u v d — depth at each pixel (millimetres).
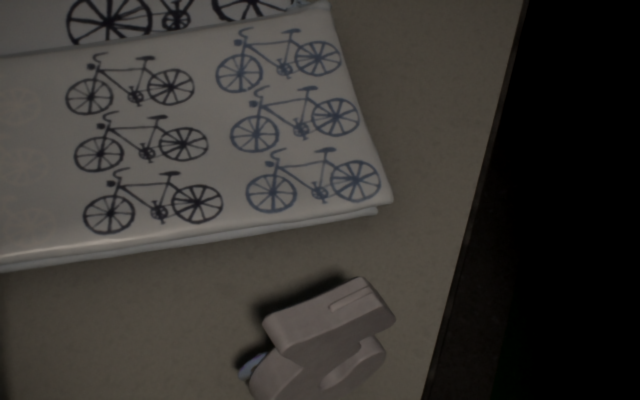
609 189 1578
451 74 490
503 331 1442
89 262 426
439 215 449
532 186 1571
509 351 1426
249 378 369
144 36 470
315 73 460
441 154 466
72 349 406
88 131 442
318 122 447
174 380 402
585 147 1615
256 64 462
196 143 442
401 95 482
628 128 1642
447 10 511
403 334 419
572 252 1515
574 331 1449
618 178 1590
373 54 493
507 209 1547
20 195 421
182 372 404
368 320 347
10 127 440
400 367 412
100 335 410
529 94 1663
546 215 1545
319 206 428
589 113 1651
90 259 420
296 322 335
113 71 459
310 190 432
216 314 418
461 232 446
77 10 485
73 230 411
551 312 1462
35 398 394
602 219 1549
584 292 1483
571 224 1540
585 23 1751
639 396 1404
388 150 465
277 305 422
